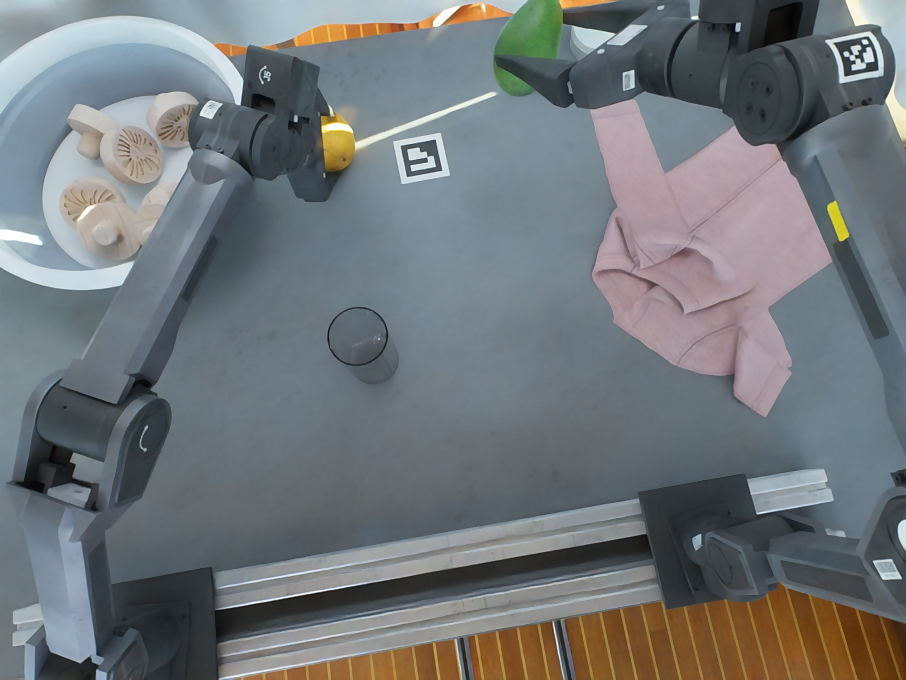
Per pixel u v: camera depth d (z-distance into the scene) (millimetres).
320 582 687
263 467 759
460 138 876
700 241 790
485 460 760
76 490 453
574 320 806
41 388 429
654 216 839
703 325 800
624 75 463
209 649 665
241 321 808
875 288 316
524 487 752
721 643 1482
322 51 915
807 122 341
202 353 797
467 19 1081
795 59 329
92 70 823
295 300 815
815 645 1479
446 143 874
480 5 1088
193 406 779
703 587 674
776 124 345
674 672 1466
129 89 855
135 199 849
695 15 928
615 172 859
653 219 837
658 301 810
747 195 844
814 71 327
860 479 752
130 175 806
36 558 441
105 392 428
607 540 698
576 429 770
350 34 1936
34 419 425
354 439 768
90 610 475
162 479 756
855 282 329
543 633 1489
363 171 863
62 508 419
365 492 751
